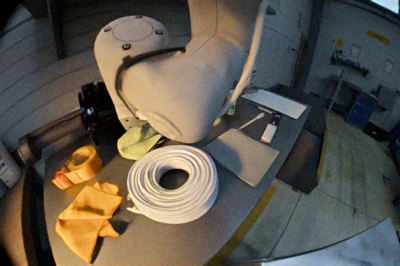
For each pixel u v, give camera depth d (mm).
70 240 108
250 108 580
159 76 87
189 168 247
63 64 213
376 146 1867
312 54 2540
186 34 528
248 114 535
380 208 867
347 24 1675
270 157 344
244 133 417
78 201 181
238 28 115
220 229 207
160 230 193
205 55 108
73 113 248
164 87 88
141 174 221
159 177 259
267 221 955
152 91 88
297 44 1923
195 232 199
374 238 122
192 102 96
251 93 724
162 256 157
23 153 111
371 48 1593
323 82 2867
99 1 181
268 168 320
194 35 135
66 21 139
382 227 132
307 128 1962
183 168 279
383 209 843
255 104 619
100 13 216
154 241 175
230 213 233
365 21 1312
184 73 95
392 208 805
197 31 129
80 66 268
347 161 1518
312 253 136
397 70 1332
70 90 275
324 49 2413
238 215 230
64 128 229
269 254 738
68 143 327
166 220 180
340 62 2321
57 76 213
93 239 136
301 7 1375
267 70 1411
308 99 1745
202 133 114
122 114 191
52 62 176
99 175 258
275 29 1116
